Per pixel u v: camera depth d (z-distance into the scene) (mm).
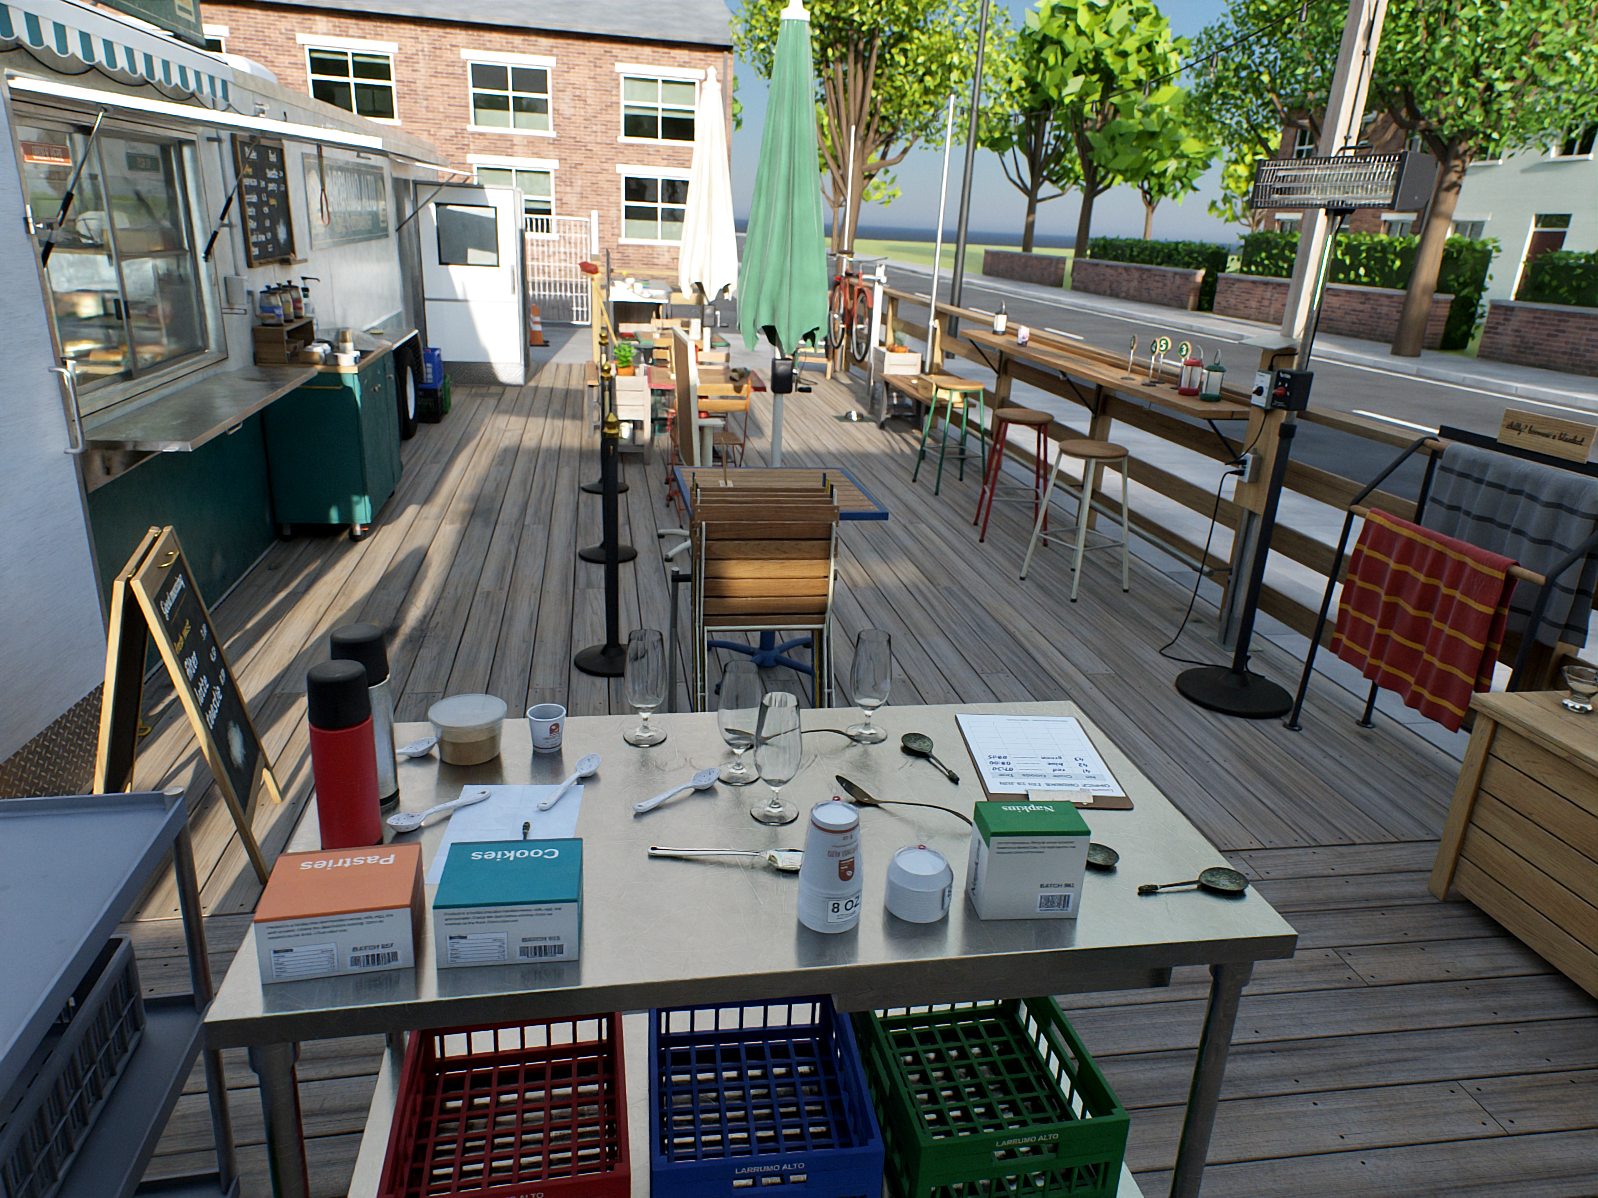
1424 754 3839
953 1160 1615
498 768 1680
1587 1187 2116
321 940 1203
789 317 4684
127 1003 1555
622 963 1263
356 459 5351
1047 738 1866
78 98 2950
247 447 5008
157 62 3745
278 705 3741
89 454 3275
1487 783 2844
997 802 1402
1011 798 1666
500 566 5276
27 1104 1278
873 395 9923
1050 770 1756
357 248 7412
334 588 4864
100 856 1435
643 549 5658
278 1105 1237
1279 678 4429
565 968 1250
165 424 3477
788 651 4432
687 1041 1971
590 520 6128
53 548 2917
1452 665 3282
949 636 4686
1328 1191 2062
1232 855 3143
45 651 2887
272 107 5529
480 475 6995
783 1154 1567
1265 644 4795
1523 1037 2496
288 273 5736
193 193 4393
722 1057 1966
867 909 1384
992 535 6261
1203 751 3765
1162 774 3588
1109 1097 1706
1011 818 1365
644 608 4822
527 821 1540
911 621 4839
